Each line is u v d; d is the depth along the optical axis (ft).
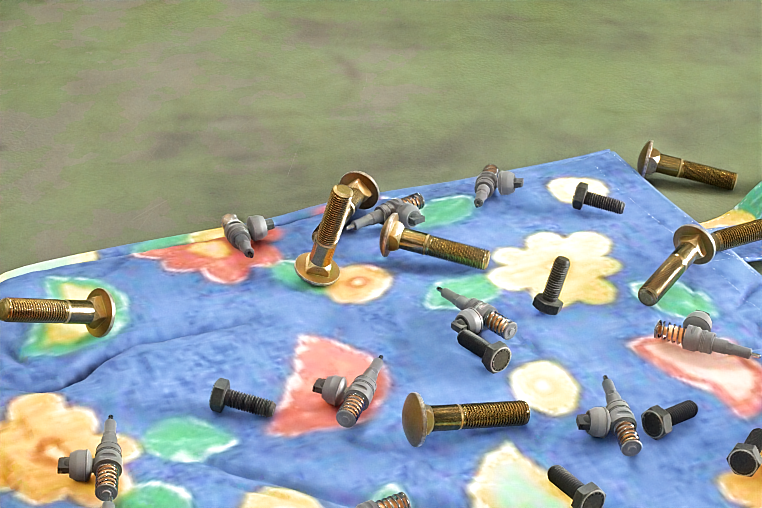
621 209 2.698
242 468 2.095
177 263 2.561
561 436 2.179
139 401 2.197
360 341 2.360
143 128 3.019
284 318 2.409
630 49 3.367
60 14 3.469
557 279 2.399
